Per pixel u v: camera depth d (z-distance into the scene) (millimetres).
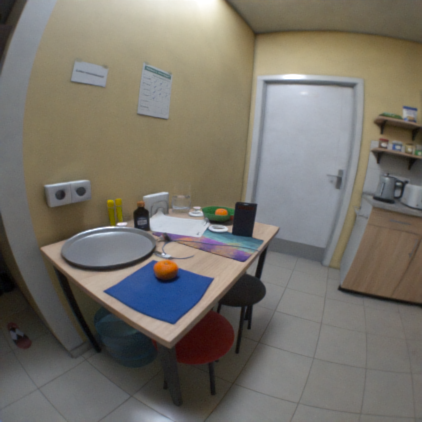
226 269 581
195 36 909
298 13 1016
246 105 1754
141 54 696
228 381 745
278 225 2122
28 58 340
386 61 1059
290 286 1584
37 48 342
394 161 1355
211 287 492
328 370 760
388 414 372
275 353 922
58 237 658
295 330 1095
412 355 693
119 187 864
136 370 757
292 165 1883
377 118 1222
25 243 544
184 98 1044
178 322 365
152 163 998
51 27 327
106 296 413
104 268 518
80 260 544
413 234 1071
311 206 1902
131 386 656
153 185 1048
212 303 444
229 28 1144
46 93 461
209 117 1308
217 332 631
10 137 420
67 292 651
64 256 521
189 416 532
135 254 622
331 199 1789
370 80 1222
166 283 491
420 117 1107
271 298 1430
